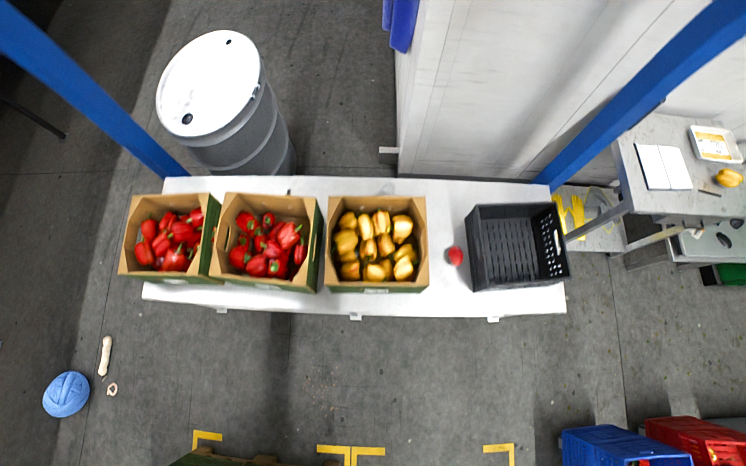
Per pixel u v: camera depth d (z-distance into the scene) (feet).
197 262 3.393
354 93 7.862
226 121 4.322
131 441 5.549
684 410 5.594
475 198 4.367
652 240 5.230
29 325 6.187
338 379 5.971
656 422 5.046
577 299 6.348
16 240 6.810
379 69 8.087
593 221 4.613
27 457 5.408
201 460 4.898
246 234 4.215
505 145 5.544
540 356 6.034
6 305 6.322
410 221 3.764
